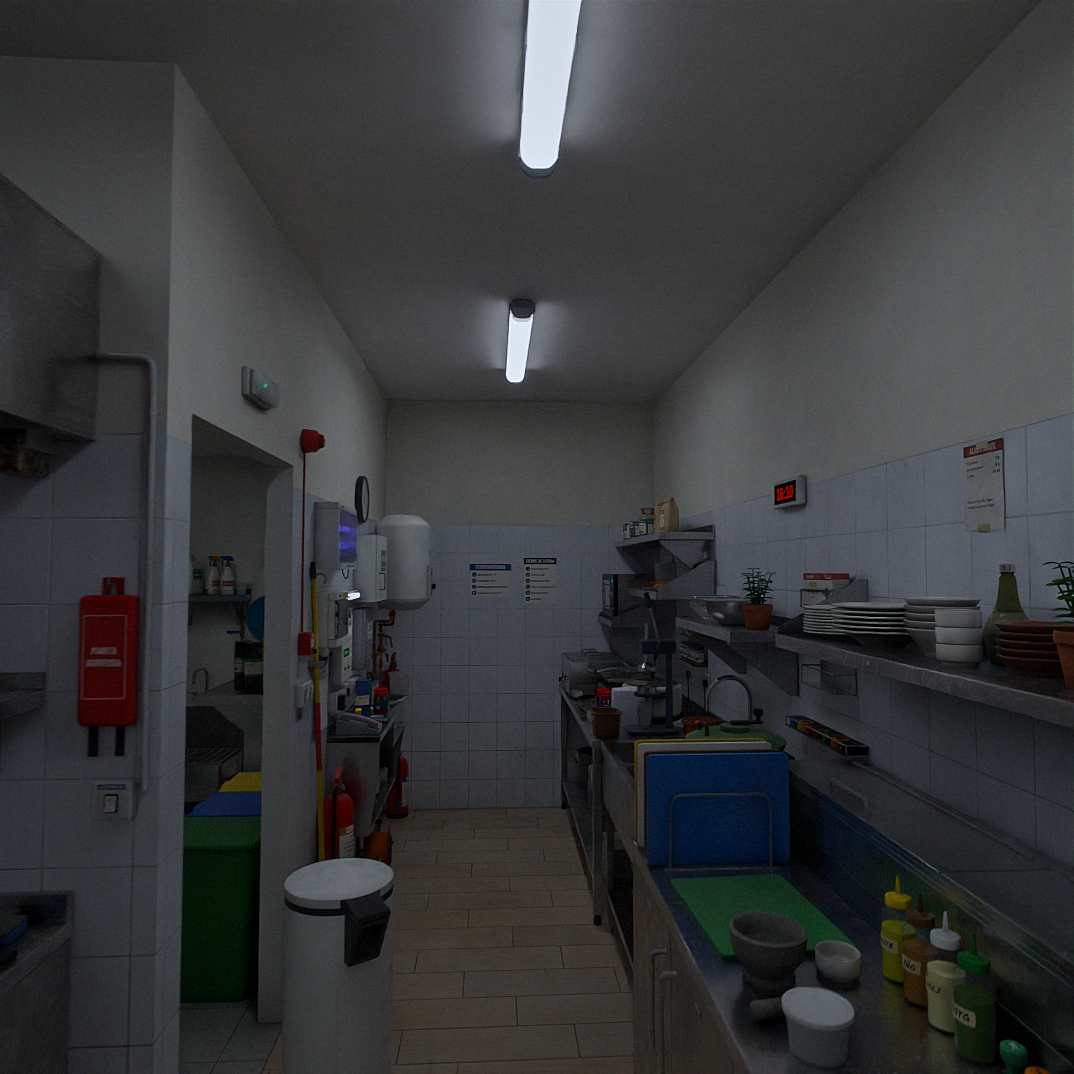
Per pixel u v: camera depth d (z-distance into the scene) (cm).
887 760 229.0
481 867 438.3
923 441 210.5
